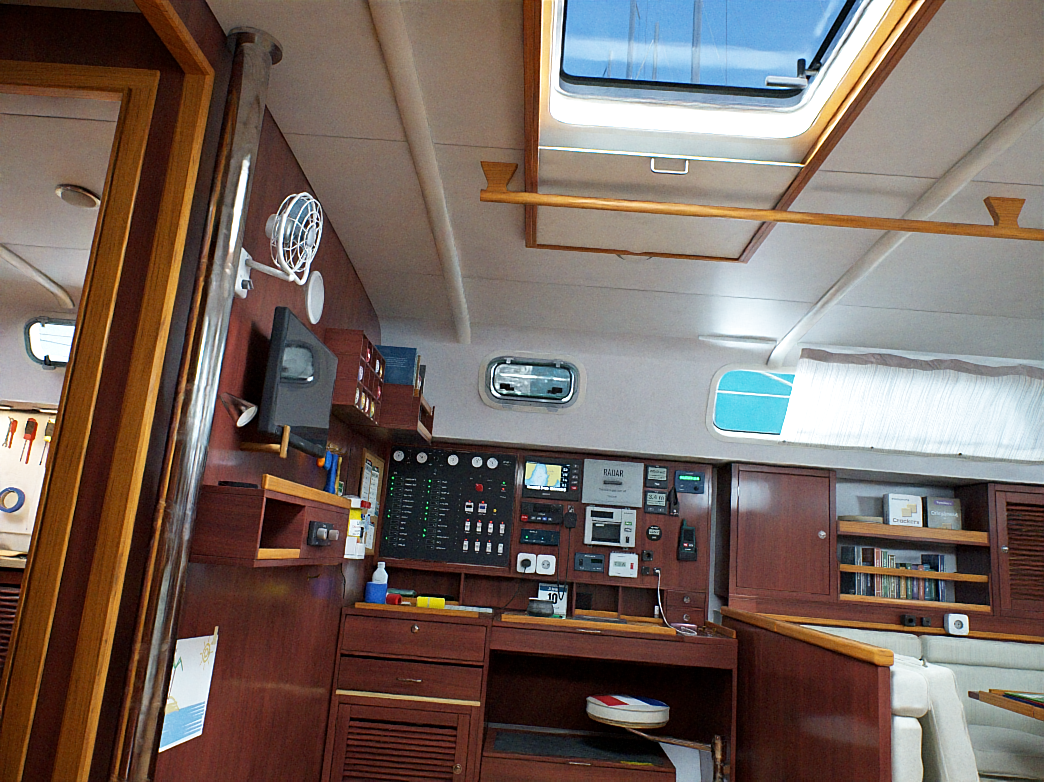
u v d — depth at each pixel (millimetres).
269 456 2030
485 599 3605
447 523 3507
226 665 1843
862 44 1446
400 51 1549
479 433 3415
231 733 1909
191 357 1421
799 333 2950
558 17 1535
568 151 1828
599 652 2914
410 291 2914
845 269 2448
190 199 1456
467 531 3499
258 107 1550
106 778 1290
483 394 3352
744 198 1989
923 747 1930
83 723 1252
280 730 2306
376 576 3349
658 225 2189
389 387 2857
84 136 2029
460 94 1714
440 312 3094
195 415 1404
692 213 1959
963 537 3382
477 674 2898
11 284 3173
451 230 2392
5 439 3571
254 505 1515
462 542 3489
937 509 3544
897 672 1853
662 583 3449
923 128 1700
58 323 3274
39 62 1495
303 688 2518
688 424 3358
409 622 2939
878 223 1945
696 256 2383
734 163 1822
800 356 3145
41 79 1486
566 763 2885
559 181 1979
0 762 1234
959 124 1675
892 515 3539
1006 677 3173
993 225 1948
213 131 1558
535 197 1964
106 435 1353
